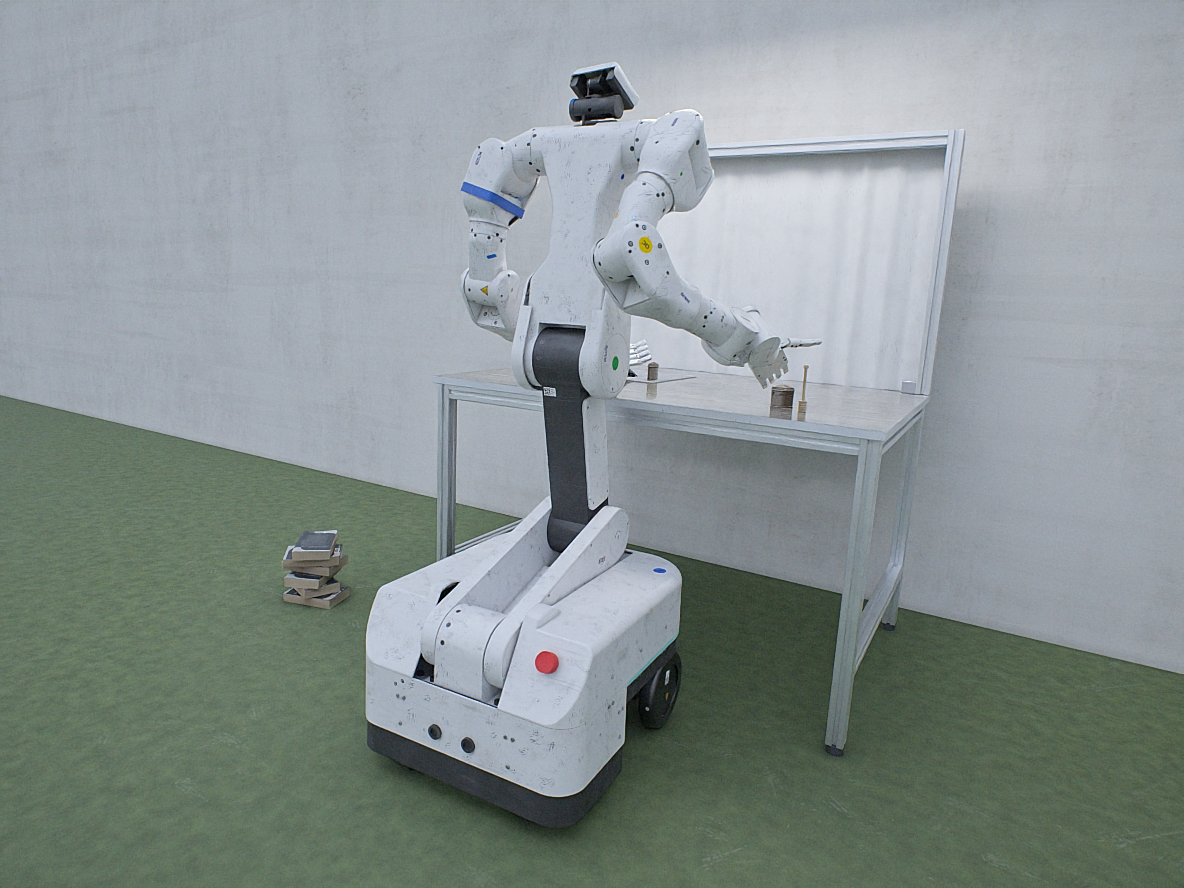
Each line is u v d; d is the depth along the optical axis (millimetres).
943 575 2440
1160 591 2143
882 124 2348
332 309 3755
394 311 3538
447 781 1447
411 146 3345
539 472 3229
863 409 1827
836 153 2273
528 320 1599
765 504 2721
